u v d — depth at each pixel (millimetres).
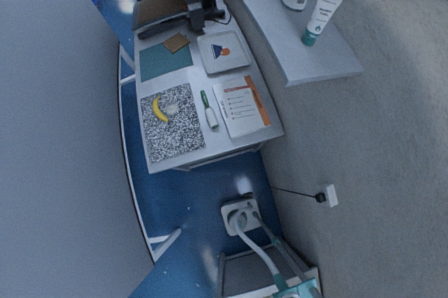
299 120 717
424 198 196
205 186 1651
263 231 1587
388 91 249
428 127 173
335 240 608
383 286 297
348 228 505
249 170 1674
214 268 1527
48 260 257
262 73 969
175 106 905
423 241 187
